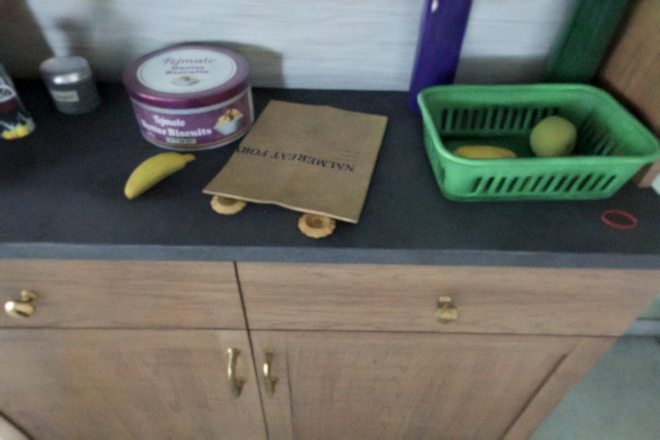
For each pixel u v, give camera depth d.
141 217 0.567
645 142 0.581
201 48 0.740
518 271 0.581
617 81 0.684
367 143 0.697
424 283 0.600
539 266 0.556
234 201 0.586
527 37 0.767
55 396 0.859
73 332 0.687
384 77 0.817
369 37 0.766
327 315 0.655
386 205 0.595
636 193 0.626
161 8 0.735
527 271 0.581
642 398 1.293
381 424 0.960
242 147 0.681
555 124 0.639
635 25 0.650
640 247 0.549
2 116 0.656
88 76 0.728
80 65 0.713
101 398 0.867
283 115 0.753
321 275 0.589
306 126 0.726
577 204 0.606
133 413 0.917
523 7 0.733
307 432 0.992
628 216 0.589
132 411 0.911
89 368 0.783
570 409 1.262
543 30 0.759
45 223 0.555
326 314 0.653
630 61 0.657
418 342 0.708
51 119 0.729
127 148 0.676
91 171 0.633
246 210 0.581
